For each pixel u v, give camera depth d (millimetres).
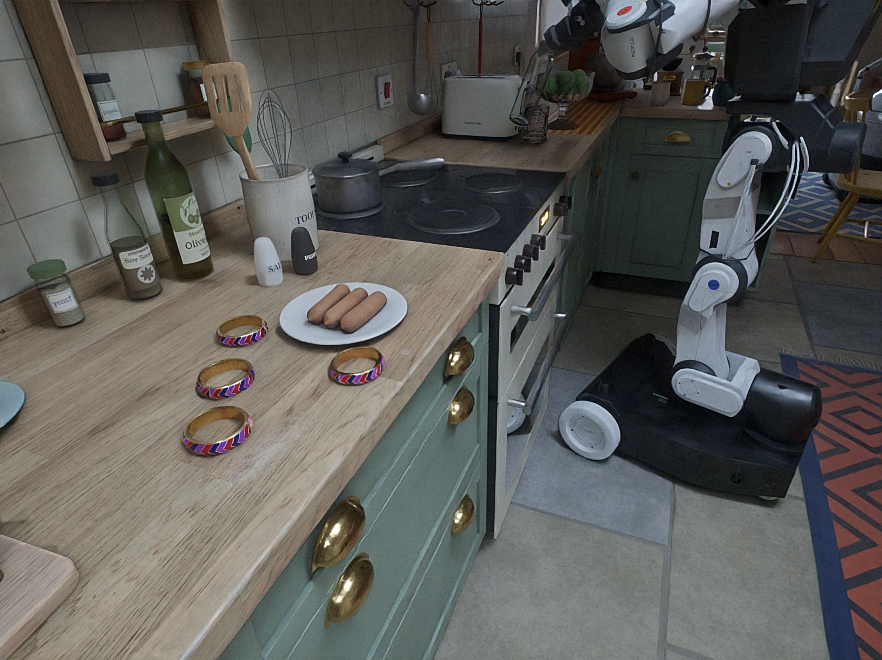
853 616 1305
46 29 727
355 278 922
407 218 1186
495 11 2425
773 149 1282
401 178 1452
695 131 2302
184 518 491
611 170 2493
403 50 1722
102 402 646
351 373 652
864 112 2624
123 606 419
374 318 785
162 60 948
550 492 1676
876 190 2722
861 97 2864
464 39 2157
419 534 937
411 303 836
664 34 1026
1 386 656
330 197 1202
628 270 2703
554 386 2140
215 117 866
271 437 582
